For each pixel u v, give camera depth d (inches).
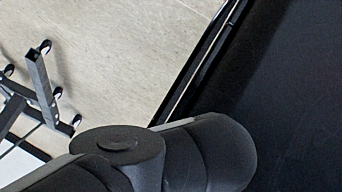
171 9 104.09
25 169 226.03
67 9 122.95
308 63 23.62
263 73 23.24
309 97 23.33
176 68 121.17
